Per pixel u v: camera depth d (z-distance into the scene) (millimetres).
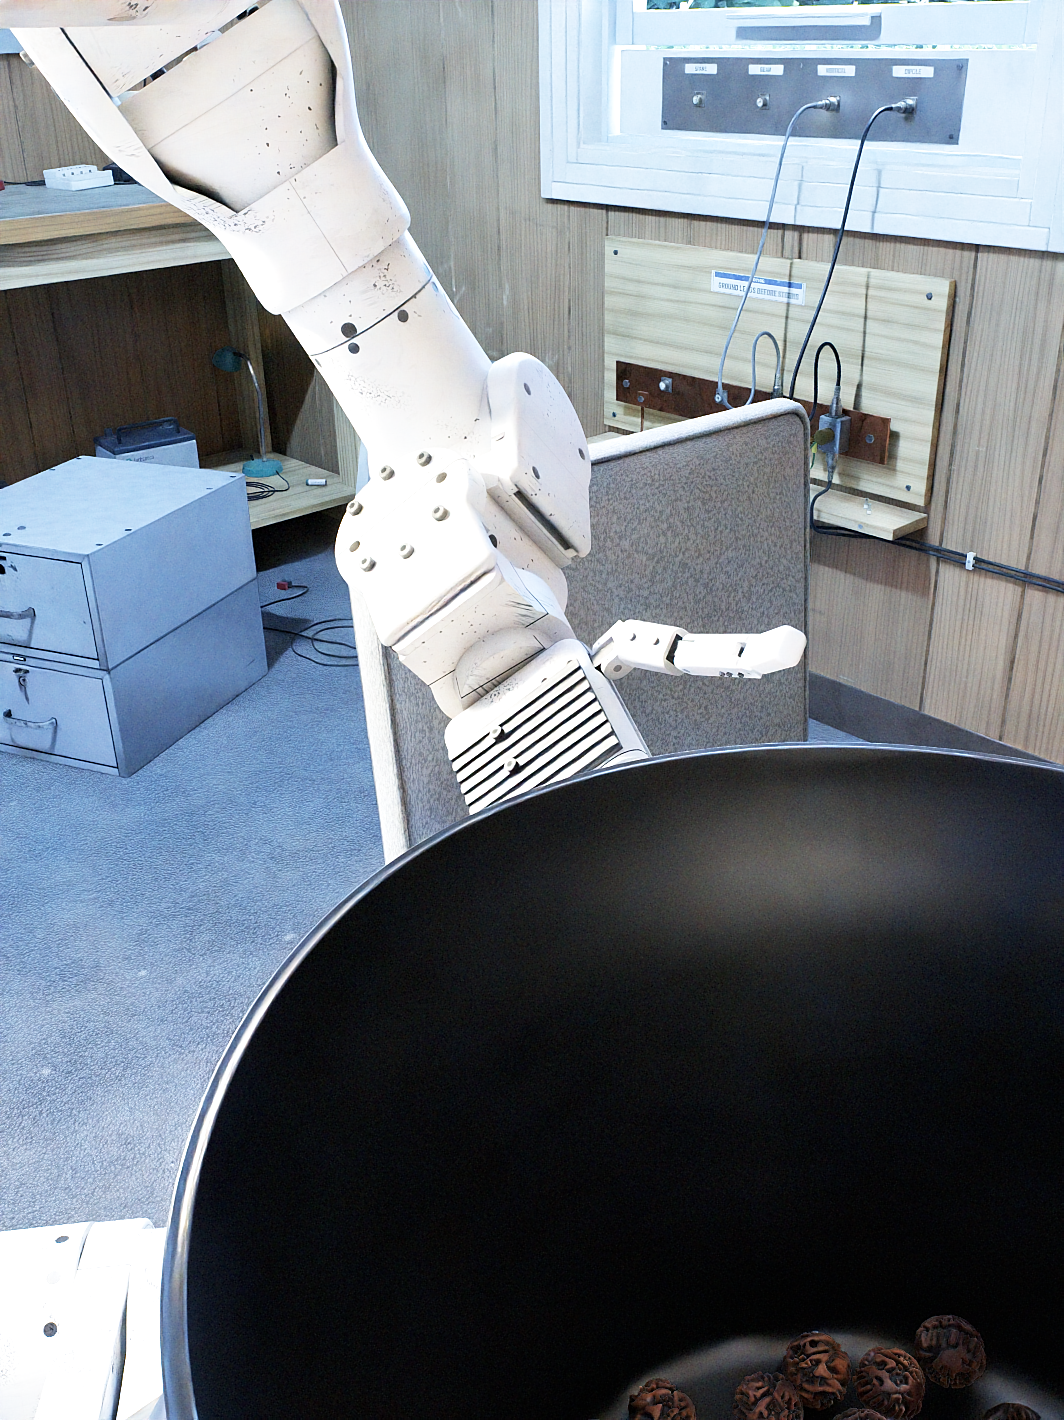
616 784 409
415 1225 379
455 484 635
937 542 2200
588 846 411
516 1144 415
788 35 2183
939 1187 463
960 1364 449
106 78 572
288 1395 299
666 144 2411
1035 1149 446
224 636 2576
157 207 2670
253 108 613
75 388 3296
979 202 1951
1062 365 1951
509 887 397
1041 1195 449
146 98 601
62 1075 1702
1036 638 2123
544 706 588
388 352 666
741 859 431
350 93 628
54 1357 887
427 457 654
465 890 386
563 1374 450
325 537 3461
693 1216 465
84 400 3321
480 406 689
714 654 544
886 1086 456
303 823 2226
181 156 617
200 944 1939
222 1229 283
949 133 2027
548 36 2445
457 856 380
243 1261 292
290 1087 326
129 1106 1650
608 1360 463
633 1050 436
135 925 1983
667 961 432
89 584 2208
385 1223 365
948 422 2116
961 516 2152
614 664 595
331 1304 335
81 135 3112
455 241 2834
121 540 2253
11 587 2279
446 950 383
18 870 2118
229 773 2380
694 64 2324
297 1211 322
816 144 2204
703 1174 461
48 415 3272
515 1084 410
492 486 655
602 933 419
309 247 636
